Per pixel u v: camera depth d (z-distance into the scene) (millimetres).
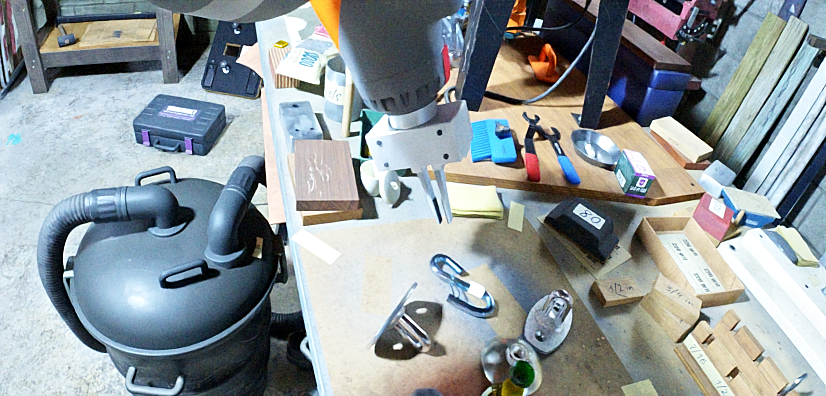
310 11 1191
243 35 2671
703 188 903
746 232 849
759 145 1849
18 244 1582
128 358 939
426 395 472
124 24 2539
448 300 588
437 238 683
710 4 1722
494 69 1126
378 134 508
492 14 846
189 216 1023
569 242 728
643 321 629
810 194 1636
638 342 600
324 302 565
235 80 2606
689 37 1702
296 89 929
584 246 710
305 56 910
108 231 962
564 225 724
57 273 954
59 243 900
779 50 1653
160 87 2560
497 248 689
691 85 1966
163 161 2097
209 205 1070
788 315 657
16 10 2023
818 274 756
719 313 665
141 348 877
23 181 1825
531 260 683
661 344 603
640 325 623
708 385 550
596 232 697
